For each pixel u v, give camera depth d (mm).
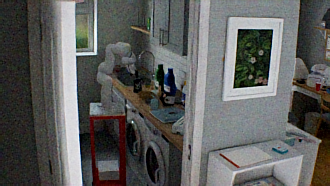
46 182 2084
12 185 2022
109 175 3563
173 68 4293
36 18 1820
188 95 2385
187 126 2438
